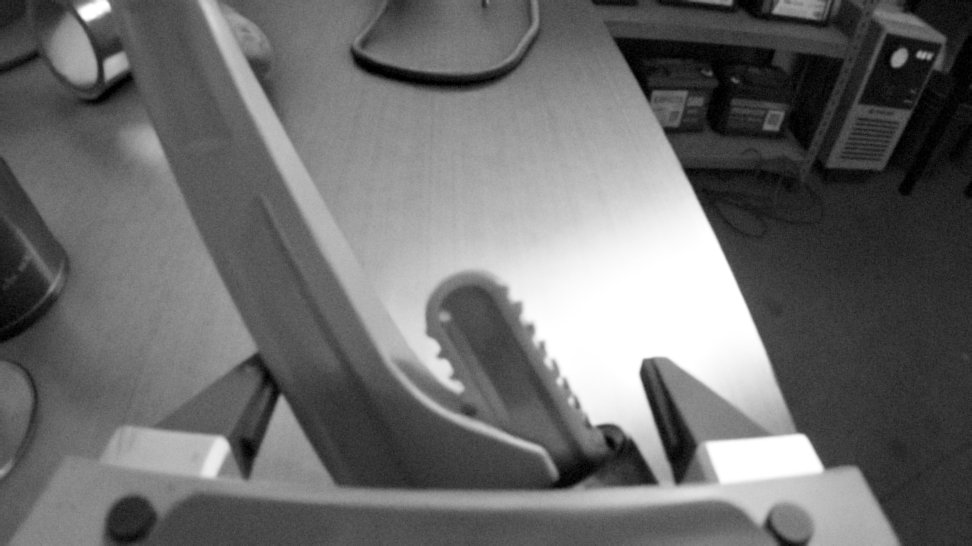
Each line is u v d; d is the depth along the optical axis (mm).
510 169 299
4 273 198
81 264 246
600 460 98
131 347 213
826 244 1559
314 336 103
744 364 213
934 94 1609
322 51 401
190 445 78
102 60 328
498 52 399
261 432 93
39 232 219
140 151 313
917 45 1355
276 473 180
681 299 237
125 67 357
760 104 1617
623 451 96
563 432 100
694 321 229
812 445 1107
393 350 104
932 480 1019
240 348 216
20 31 497
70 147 320
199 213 102
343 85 363
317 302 99
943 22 1704
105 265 246
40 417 186
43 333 216
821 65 1672
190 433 83
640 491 61
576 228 267
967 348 1275
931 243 1578
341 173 295
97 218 270
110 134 329
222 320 225
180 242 257
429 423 97
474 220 270
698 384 101
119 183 291
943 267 1500
